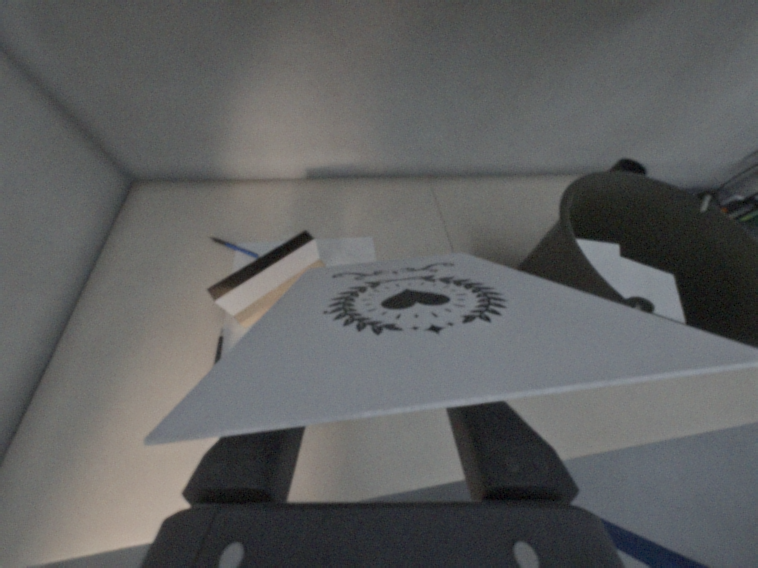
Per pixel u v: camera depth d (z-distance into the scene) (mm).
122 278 494
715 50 523
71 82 436
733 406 481
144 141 540
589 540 66
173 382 416
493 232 642
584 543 66
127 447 370
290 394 102
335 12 400
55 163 450
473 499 95
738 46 521
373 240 595
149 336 447
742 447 1127
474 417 105
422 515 70
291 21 403
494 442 94
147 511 339
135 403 397
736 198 861
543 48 480
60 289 443
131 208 577
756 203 725
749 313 335
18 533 319
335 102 519
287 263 453
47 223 430
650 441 438
